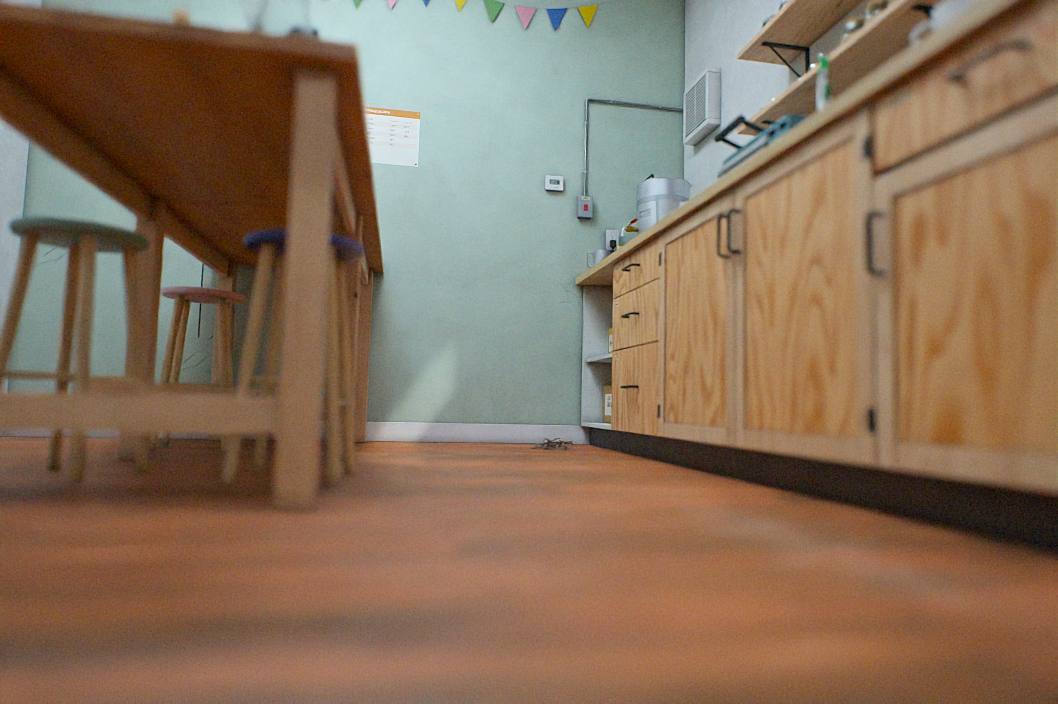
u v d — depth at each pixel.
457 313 3.560
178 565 0.840
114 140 1.745
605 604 0.721
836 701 0.494
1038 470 1.006
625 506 1.425
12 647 0.559
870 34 2.014
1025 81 1.060
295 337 1.287
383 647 0.579
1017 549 1.071
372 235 2.687
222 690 0.487
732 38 3.347
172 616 0.647
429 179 3.586
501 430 3.544
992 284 1.104
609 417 3.491
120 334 3.247
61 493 1.411
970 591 0.810
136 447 1.804
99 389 1.230
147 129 1.667
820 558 0.971
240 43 1.261
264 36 1.270
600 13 3.844
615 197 3.776
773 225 1.769
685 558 0.949
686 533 1.137
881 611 0.720
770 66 2.982
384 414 3.450
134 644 0.572
